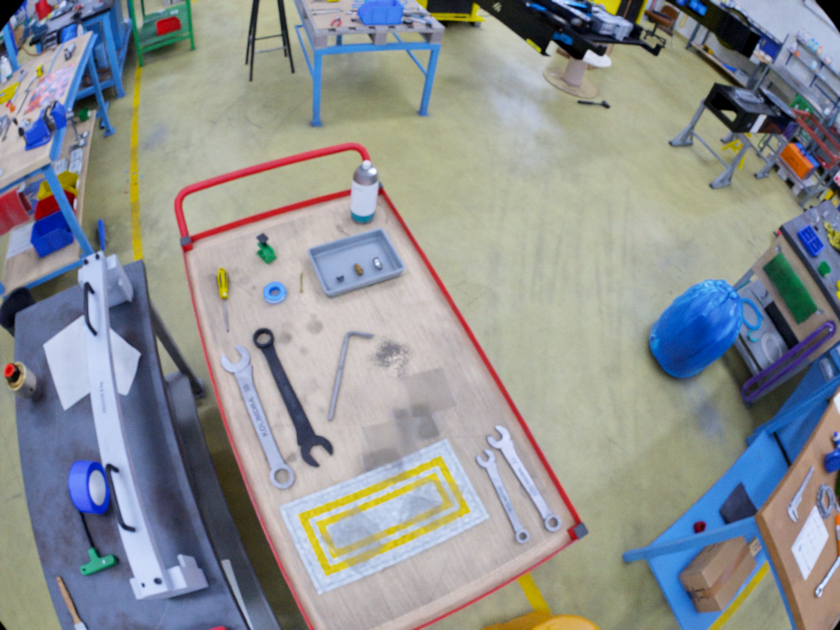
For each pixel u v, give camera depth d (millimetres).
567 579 1592
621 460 1898
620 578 1606
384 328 1052
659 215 2872
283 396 922
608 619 1503
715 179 3386
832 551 853
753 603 1532
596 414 2003
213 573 779
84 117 2252
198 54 3251
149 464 870
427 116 2999
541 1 2346
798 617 752
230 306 1020
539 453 935
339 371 969
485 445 943
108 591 690
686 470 1907
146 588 594
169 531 804
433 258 2323
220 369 937
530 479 908
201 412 1736
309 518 808
